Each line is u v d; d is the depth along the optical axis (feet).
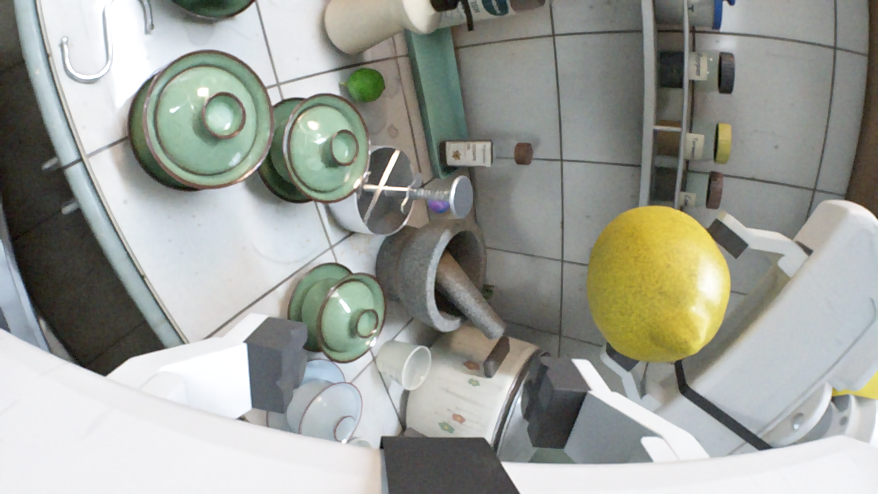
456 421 1.813
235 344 0.228
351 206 1.309
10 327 1.601
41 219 2.014
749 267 1.539
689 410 0.534
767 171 1.281
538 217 2.158
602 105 1.604
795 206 1.259
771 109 1.144
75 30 0.556
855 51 0.768
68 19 0.529
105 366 2.610
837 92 0.909
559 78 1.649
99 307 2.540
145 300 0.869
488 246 2.505
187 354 0.200
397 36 1.510
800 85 1.010
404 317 1.939
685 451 0.176
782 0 0.878
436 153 1.823
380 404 1.887
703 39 1.178
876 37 0.630
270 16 1.009
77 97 0.617
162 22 0.742
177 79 0.678
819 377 0.412
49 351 1.895
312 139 1.001
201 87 0.704
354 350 1.357
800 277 0.406
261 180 1.134
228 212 1.057
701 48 1.204
